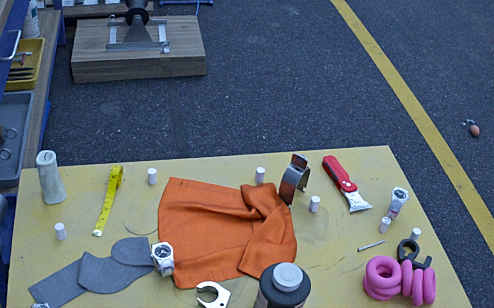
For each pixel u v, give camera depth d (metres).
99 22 2.545
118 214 1.081
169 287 0.962
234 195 1.150
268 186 1.151
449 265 1.052
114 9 2.597
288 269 0.867
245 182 1.186
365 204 1.150
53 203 1.078
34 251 0.985
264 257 1.011
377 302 0.973
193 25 2.584
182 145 2.088
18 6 1.357
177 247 1.030
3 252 1.360
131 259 0.993
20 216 1.045
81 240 1.020
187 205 1.098
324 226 1.109
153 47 2.395
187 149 2.073
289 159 1.256
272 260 1.009
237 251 1.023
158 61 2.354
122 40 2.428
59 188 1.070
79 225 1.047
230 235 1.066
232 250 1.021
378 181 1.227
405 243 1.075
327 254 1.054
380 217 1.141
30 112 1.747
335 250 1.063
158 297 0.943
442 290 1.002
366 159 1.282
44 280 0.935
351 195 1.164
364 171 1.249
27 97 1.841
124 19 2.498
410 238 1.087
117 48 2.367
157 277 0.976
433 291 0.976
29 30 2.159
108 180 1.150
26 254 0.976
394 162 1.283
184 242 1.041
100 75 2.338
